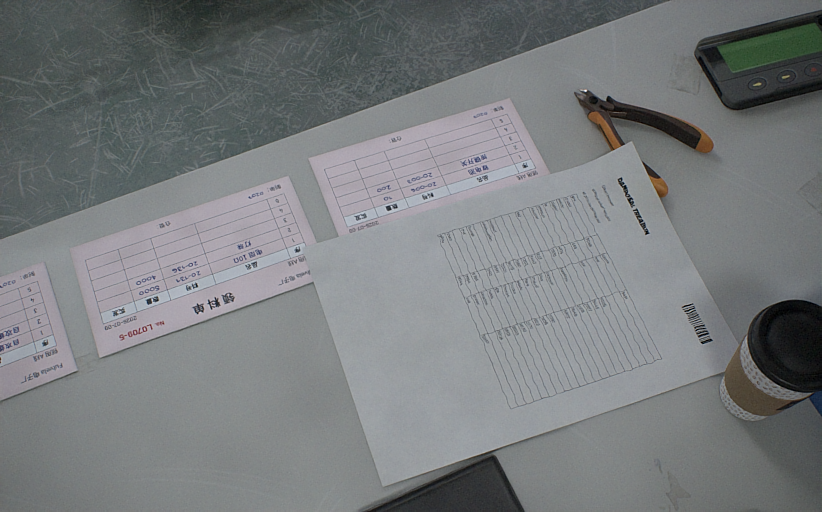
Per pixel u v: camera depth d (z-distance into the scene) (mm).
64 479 664
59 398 694
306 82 1976
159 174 1865
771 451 673
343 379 700
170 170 1870
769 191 779
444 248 753
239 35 2040
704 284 737
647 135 807
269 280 739
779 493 658
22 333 718
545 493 658
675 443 676
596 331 718
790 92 817
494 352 709
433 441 676
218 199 776
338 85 1972
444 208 770
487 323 721
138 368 705
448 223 763
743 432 679
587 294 733
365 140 806
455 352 709
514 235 759
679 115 818
